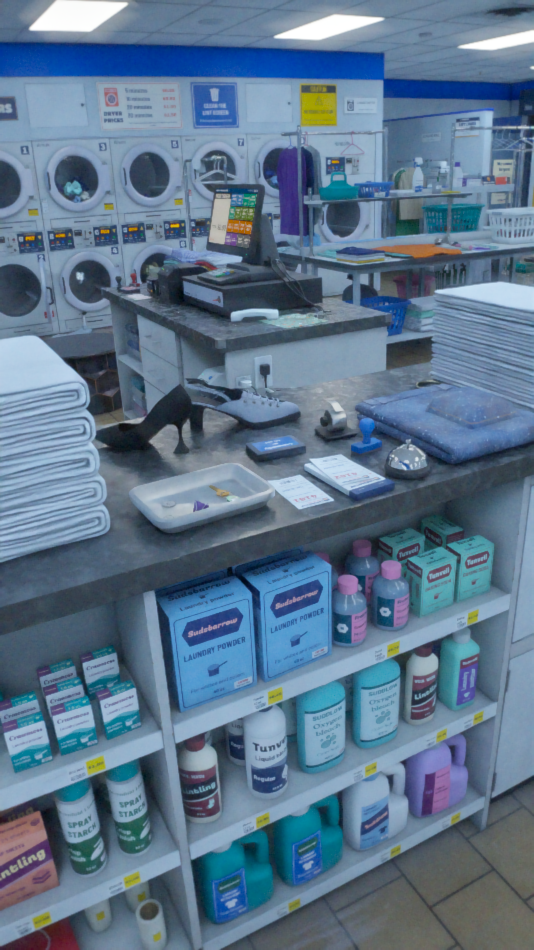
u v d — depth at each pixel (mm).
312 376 2623
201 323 2657
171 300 3077
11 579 1022
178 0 5355
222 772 1486
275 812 1398
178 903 1468
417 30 6995
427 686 1545
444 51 8405
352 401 1718
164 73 7331
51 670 1217
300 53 7927
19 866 1195
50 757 1134
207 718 1225
